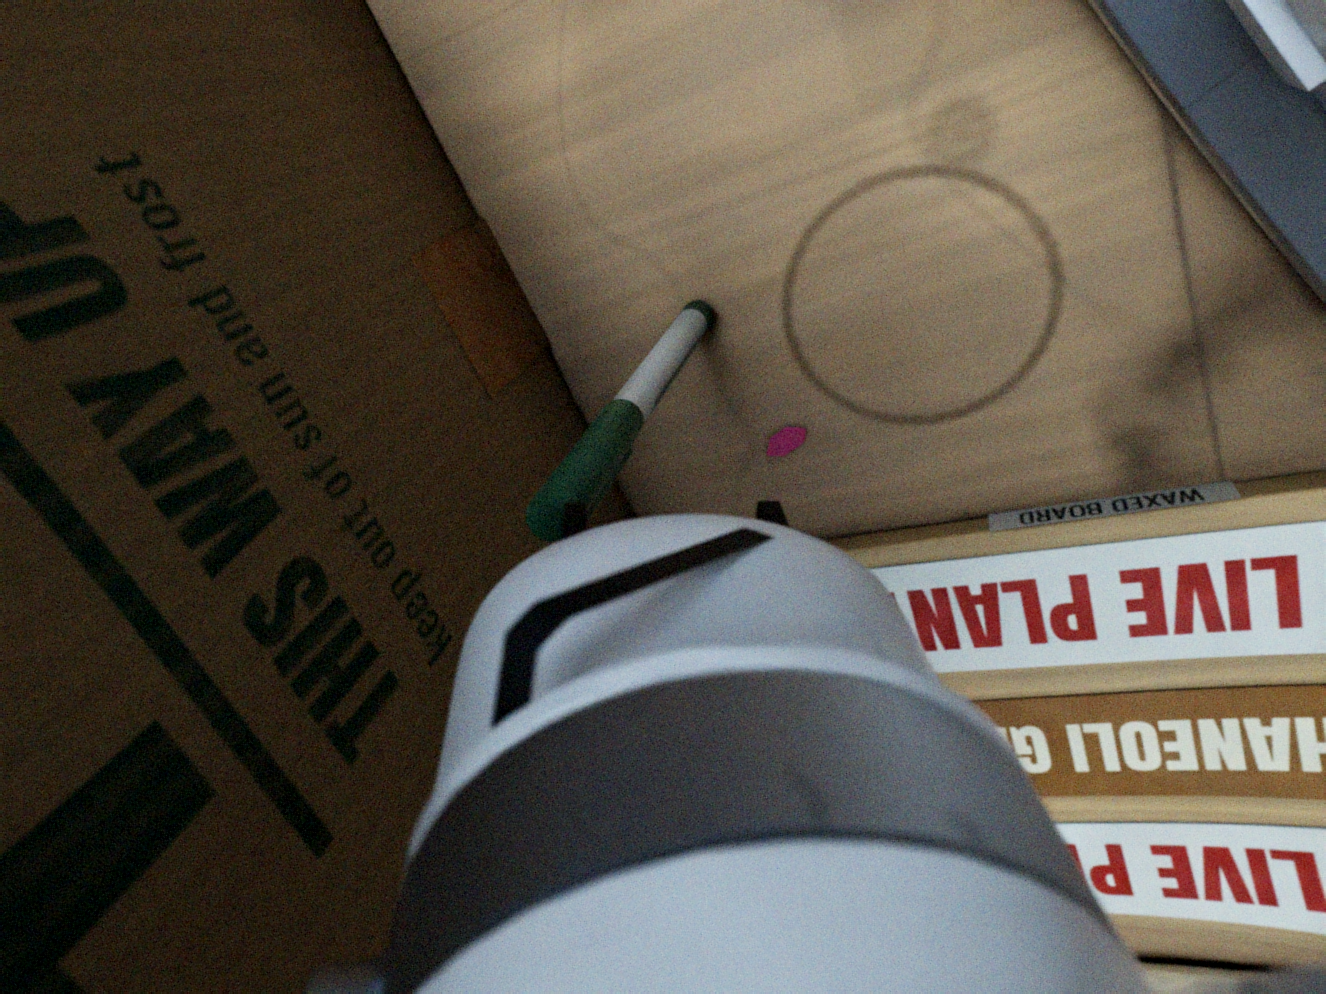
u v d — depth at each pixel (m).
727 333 0.301
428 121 0.294
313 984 0.095
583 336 0.316
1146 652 0.304
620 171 0.285
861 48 0.251
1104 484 0.293
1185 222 0.252
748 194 0.278
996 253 0.268
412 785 0.212
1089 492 0.296
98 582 0.160
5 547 0.150
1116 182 0.251
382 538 0.223
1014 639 0.315
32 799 0.145
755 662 0.090
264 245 0.214
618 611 0.119
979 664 0.324
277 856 0.177
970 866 0.074
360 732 0.202
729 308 0.297
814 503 0.324
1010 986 0.065
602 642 0.114
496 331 0.292
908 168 0.263
